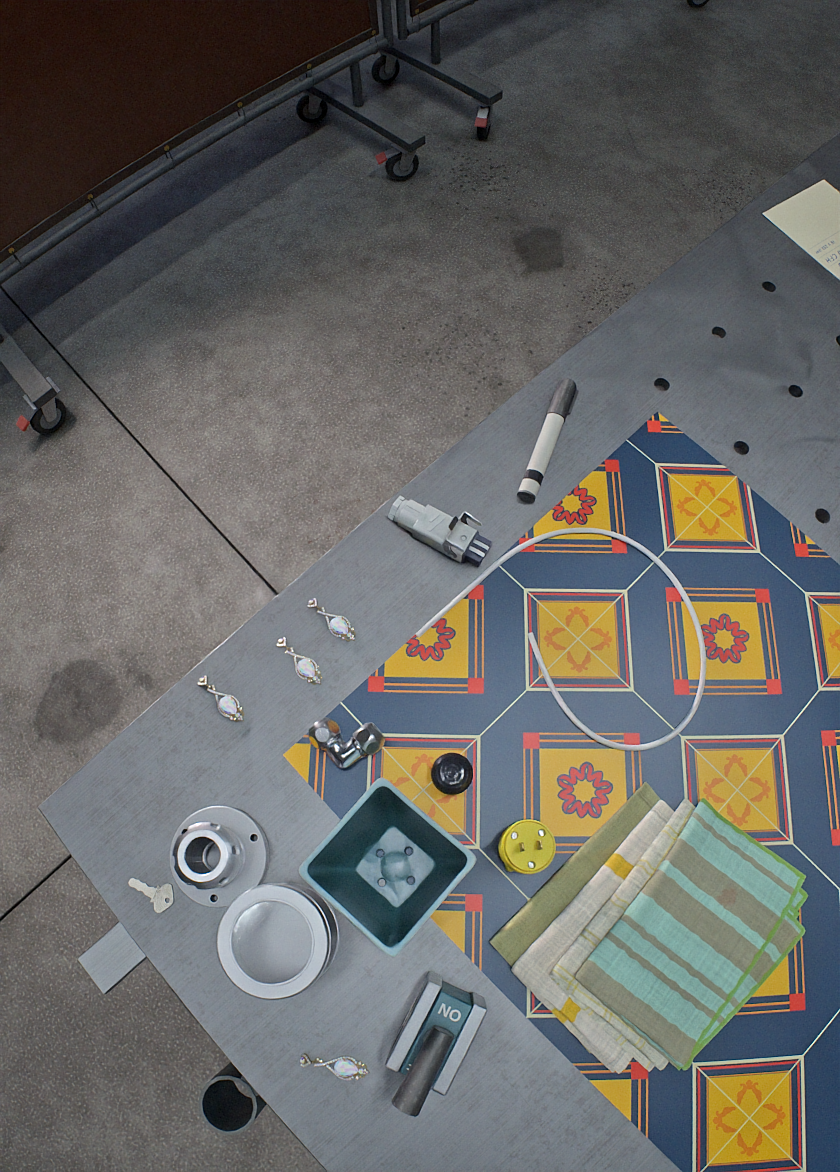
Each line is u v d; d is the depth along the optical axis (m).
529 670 0.610
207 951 0.542
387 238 1.927
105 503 1.671
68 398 1.786
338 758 0.573
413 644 0.622
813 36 2.271
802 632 0.610
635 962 0.509
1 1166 1.176
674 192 1.964
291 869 0.563
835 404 0.693
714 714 0.590
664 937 0.515
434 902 0.466
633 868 0.536
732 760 0.575
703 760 0.577
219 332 1.834
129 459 1.710
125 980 1.303
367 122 1.918
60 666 1.534
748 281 0.753
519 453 0.685
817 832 0.551
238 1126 0.513
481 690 0.606
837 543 0.640
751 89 2.148
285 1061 0.511
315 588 0.645
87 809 0.584
